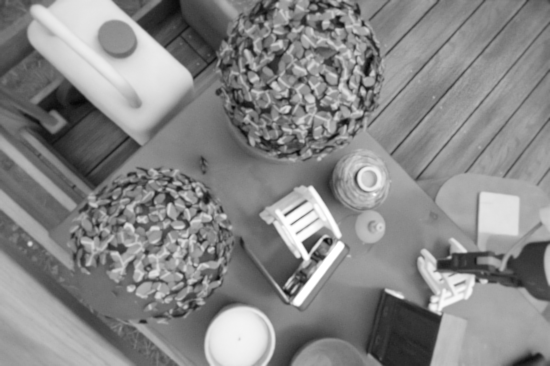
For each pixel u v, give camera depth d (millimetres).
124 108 748
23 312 321
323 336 543
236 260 522
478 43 1527
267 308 527
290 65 279
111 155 1186
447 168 1456
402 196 586
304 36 276
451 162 1462
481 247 1110
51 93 1069
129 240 268
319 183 557
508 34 1564
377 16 1431
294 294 501
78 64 733
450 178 1113
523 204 1165
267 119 304
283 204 526
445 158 1457
